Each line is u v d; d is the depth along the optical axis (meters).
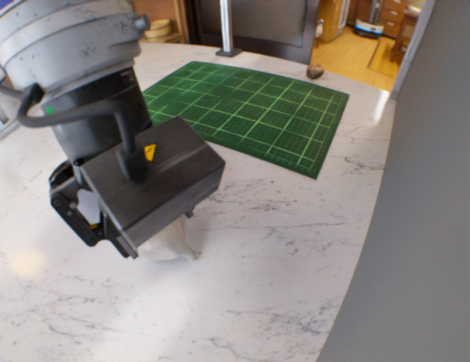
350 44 2.843
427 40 0.270
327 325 0.206
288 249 0.255
